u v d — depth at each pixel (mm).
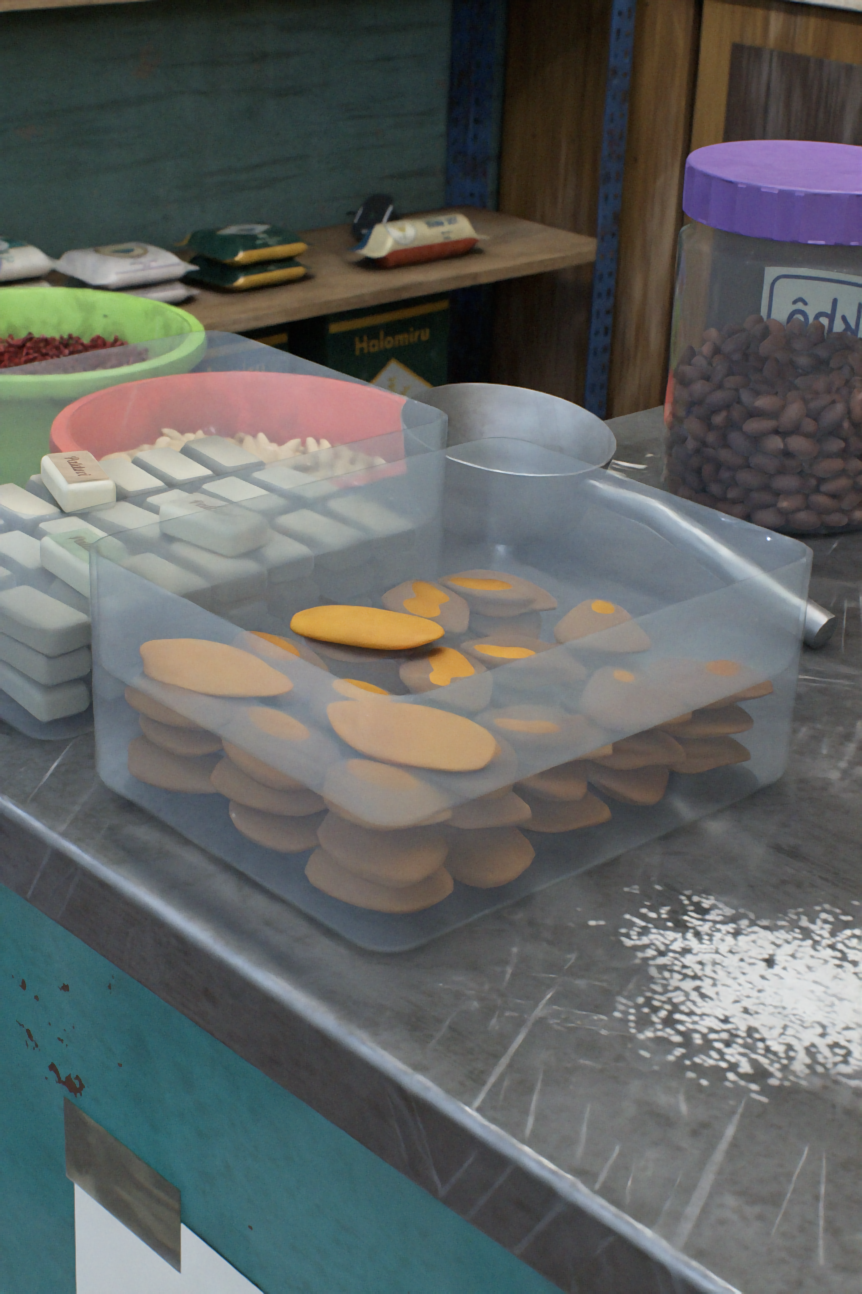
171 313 1611
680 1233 458
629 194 2786
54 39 2437
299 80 2693
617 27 2630
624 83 2671
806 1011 537
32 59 2426
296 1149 578
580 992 542
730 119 2627
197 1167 620
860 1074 514
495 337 3037
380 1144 520
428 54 2823
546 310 2949
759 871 602
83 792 629
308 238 2723
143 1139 640
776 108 2572
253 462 793
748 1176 477
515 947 561
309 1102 539
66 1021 658
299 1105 571
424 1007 533
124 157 2552
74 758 649
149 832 609
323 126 2743
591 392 2860
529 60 2857
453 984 543
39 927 655
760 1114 498
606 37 2749
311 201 2769
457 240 2638
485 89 2867
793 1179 477
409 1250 550
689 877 598
